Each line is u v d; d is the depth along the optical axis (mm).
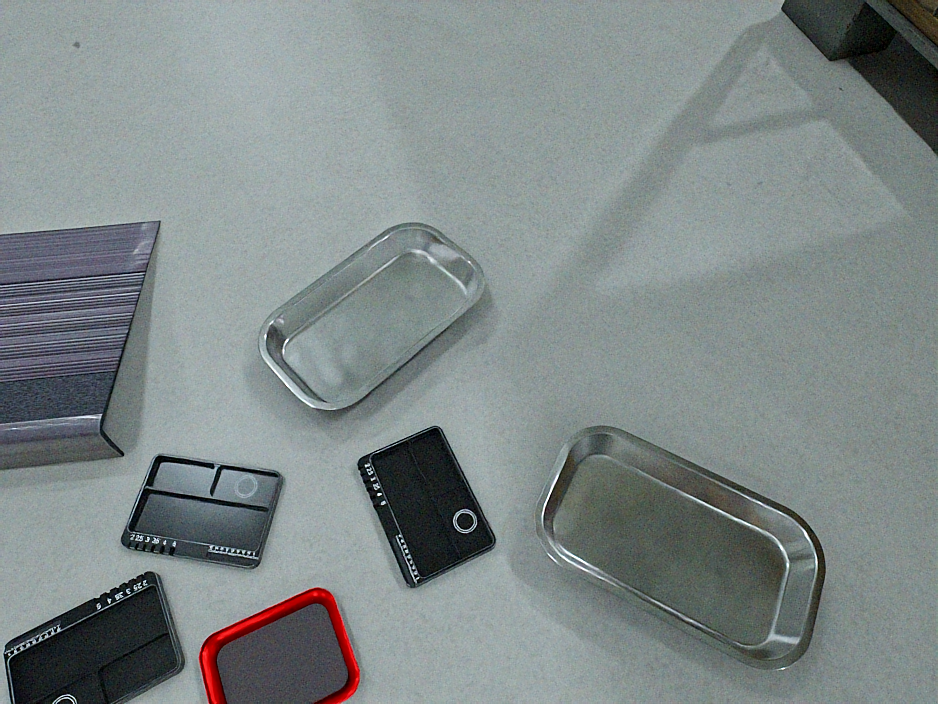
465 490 593
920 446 621
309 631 532
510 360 669
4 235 750
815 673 519
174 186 795
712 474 563
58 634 526
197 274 724
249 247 745
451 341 680
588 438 584
